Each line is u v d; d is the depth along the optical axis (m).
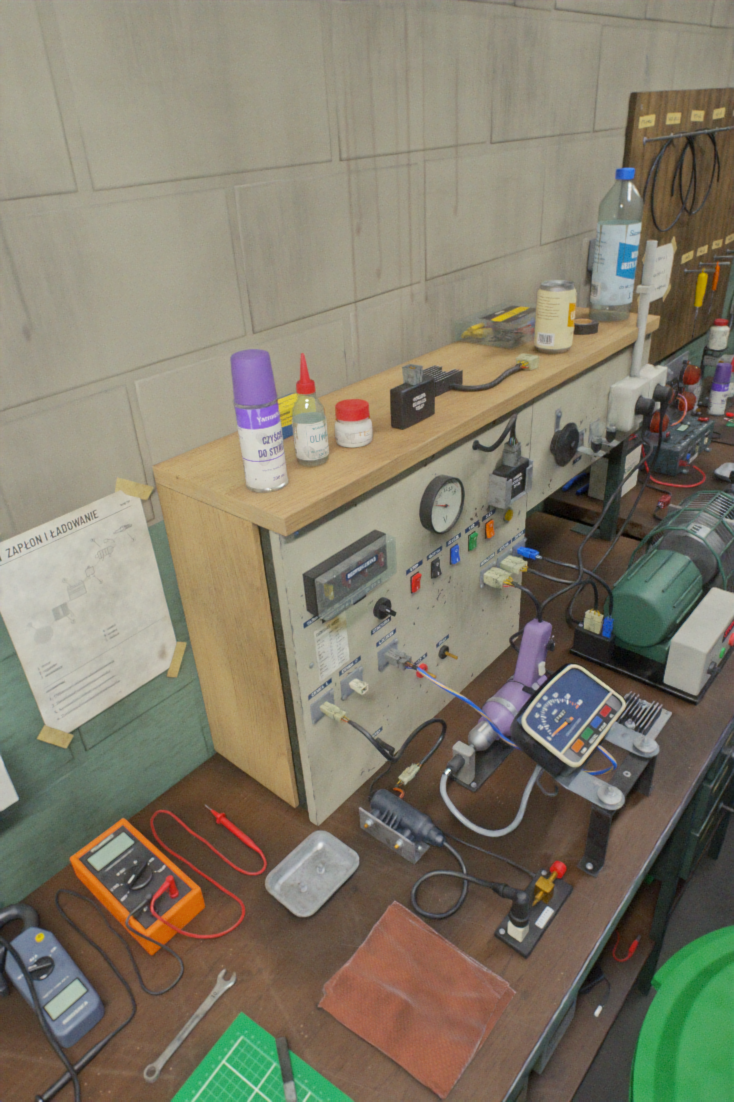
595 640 1.344
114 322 0.869
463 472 1.100
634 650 1.366
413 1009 0.845
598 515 1.839
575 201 1.596
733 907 1.839
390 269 1.208
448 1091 0.776
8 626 0.874
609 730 1.069
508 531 1.273
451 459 1.063
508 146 1.356
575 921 0.938
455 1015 0.838
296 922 0.958
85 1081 0.811
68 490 0.887
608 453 1.817
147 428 0.946
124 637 1.011
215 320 0.977
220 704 1.131
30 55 0.720
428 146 1.190
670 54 1.729
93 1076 0.815
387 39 1.058
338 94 1.020
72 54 0.748
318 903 0.960
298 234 1.039
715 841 1.930
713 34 1.873
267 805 1.125
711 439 2.180
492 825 1.071
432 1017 0.837
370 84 1.058
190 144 0.875
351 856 1.024
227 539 0.912
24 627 0.890
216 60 0.868
